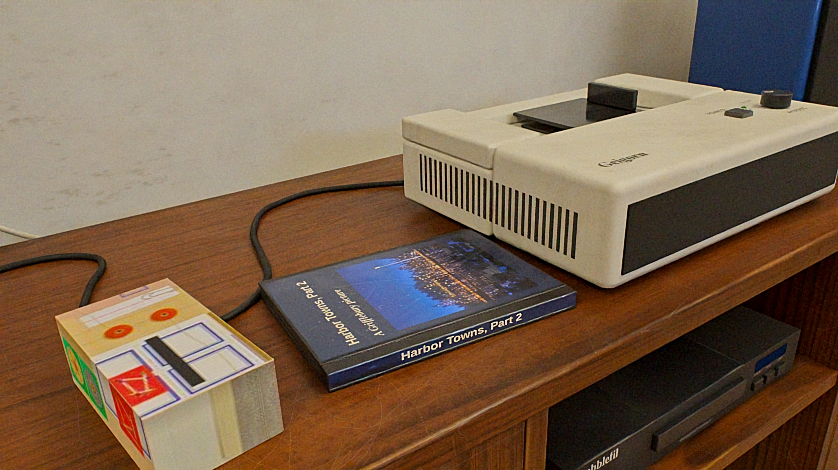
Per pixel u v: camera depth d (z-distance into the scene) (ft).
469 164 1.874
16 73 2.000
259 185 2.572
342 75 2.630
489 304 1.513
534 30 3.134
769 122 1.898
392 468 1.146
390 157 2.734
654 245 1.600
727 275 1.705
